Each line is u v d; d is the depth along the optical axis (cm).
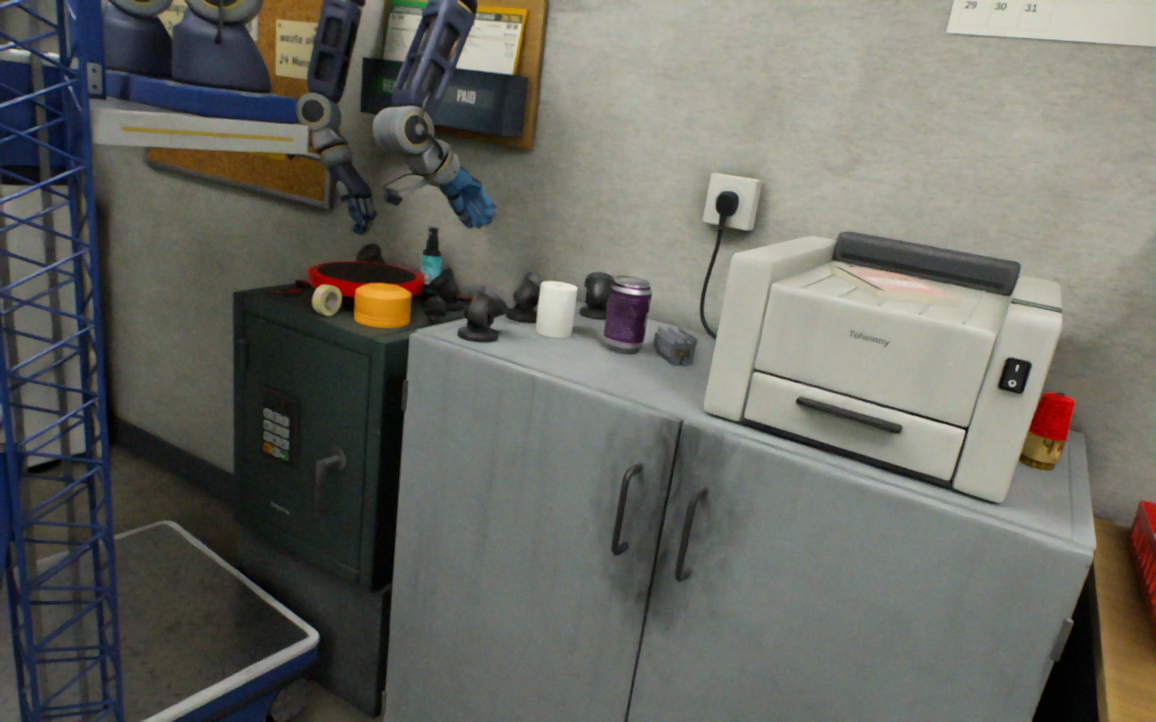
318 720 157.5
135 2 130.8
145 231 226.9
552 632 118.5
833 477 91.6
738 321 97.7
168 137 111.3
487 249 166.3
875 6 120.1
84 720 125.3
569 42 147.1
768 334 96.5
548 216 157.0
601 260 152.9
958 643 88.1
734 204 132.6
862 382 91.9
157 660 142.0
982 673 87.5
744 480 97.4
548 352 120.5
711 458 99.1
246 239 205.0
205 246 214.3
